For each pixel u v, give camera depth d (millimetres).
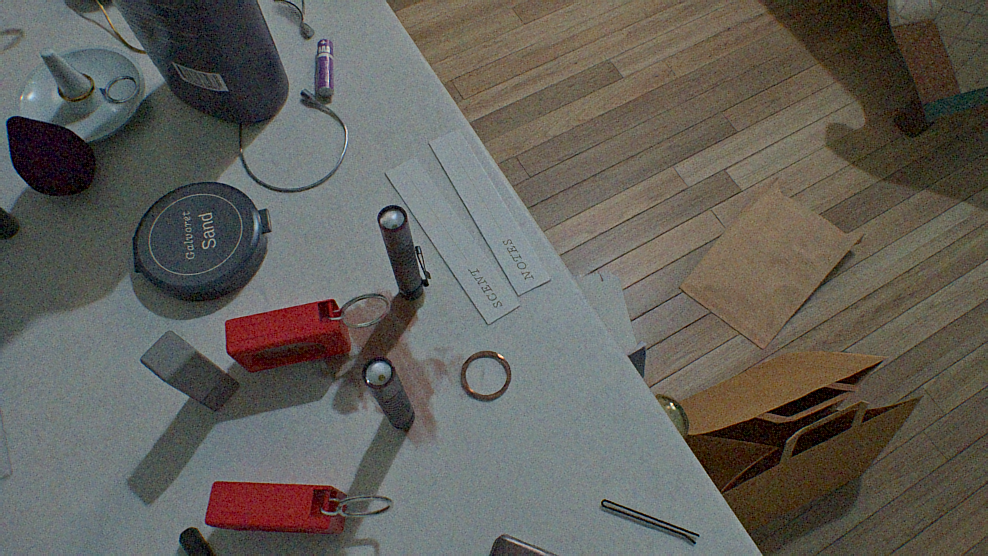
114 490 333
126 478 336
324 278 382
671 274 1212
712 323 1174
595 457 343
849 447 909
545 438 347
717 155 1320
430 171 413
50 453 340
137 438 344
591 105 1367
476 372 361
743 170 1307
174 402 352
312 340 335
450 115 431
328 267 385
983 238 1251
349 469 339
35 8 464
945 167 1315
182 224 377
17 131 355
